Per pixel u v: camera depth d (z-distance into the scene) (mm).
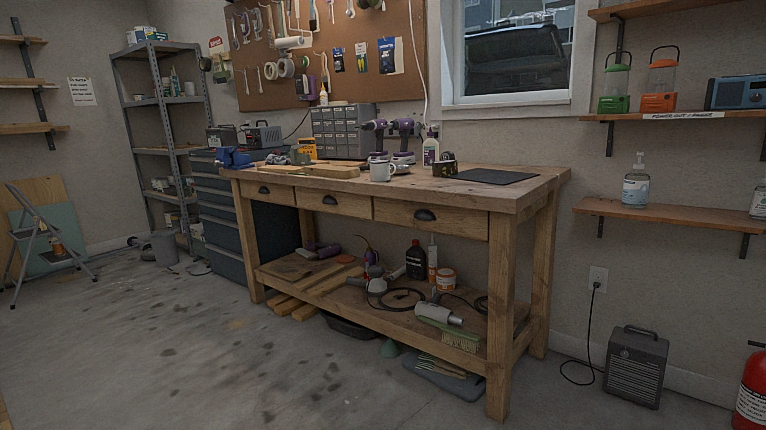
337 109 2162
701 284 1423
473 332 1621
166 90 3528
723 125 1277
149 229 3954
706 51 1259
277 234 2678
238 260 2711
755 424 1297
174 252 3244
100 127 3521
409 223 1512
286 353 1961
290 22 2430
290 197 1978
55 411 1657
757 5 1162
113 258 3499
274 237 2662
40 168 3237
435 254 2045
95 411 1643
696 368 1500
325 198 1773
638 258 1534
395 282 2126
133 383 1805
